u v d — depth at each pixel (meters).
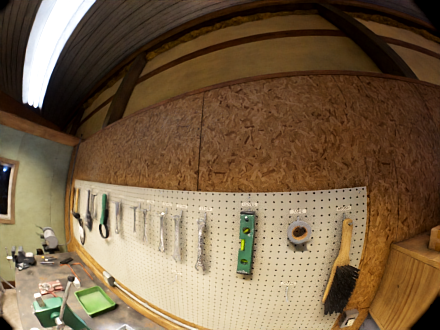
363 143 0.318
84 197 0.934
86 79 1.940
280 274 0.312
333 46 0.539
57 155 1.322
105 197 0.708
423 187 0.150
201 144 0.577
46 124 3.180
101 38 1.183
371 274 0.179
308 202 0.345
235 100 0.564
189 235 0.468
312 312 0.205
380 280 0.145
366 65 0.423
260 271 0.340
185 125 0.639
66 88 2.030
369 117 0.314
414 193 0.173
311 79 0.442
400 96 0.231
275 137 0.461
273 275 0.319
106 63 1.685
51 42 0.263
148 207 0.578
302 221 0.316
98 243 0.719
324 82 0.415
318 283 0.248
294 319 0.217
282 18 0.785
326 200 0.323
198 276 0.410
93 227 0.780
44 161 1.127
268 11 0.824
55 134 1.276
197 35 1.170
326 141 0.382
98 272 0.698
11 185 0.646
